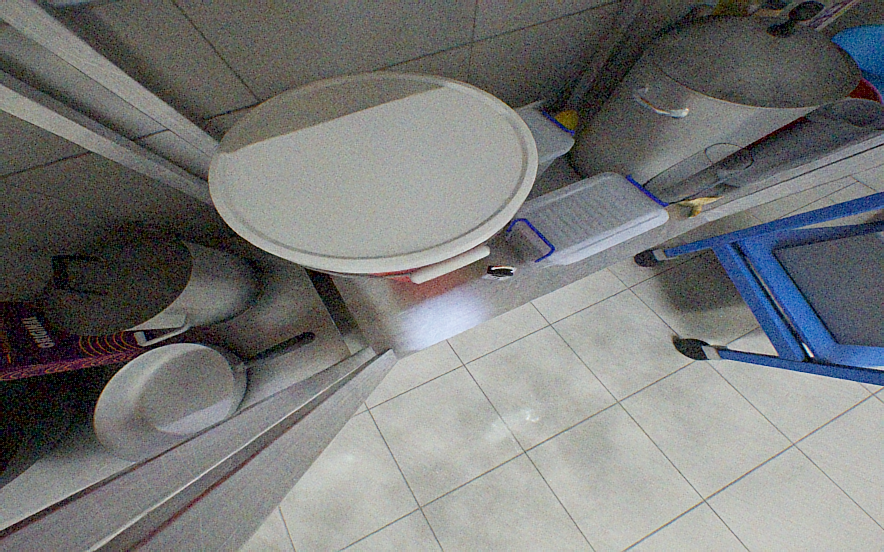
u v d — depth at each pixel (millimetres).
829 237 411
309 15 253
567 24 384
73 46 184
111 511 108
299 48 275
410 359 555
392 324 393
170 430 384
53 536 93
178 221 440
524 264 426
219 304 382
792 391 515
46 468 373
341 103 197
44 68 215
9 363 287
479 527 447
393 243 149
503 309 398
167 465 133
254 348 431
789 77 266
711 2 463
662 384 526
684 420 501
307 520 456
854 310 331
